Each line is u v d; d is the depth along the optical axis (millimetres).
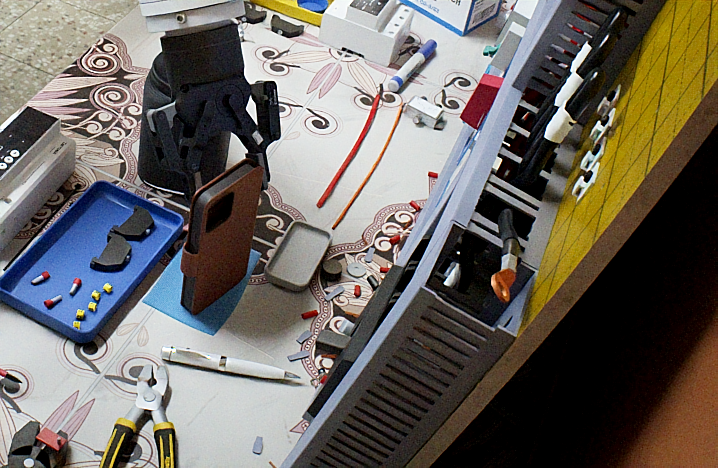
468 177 627
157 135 949
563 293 491
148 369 944
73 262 1060
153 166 1155
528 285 559
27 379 930
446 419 573
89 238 1092
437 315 539
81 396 920
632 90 581
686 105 434
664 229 718
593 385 757
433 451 588
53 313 998
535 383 970
